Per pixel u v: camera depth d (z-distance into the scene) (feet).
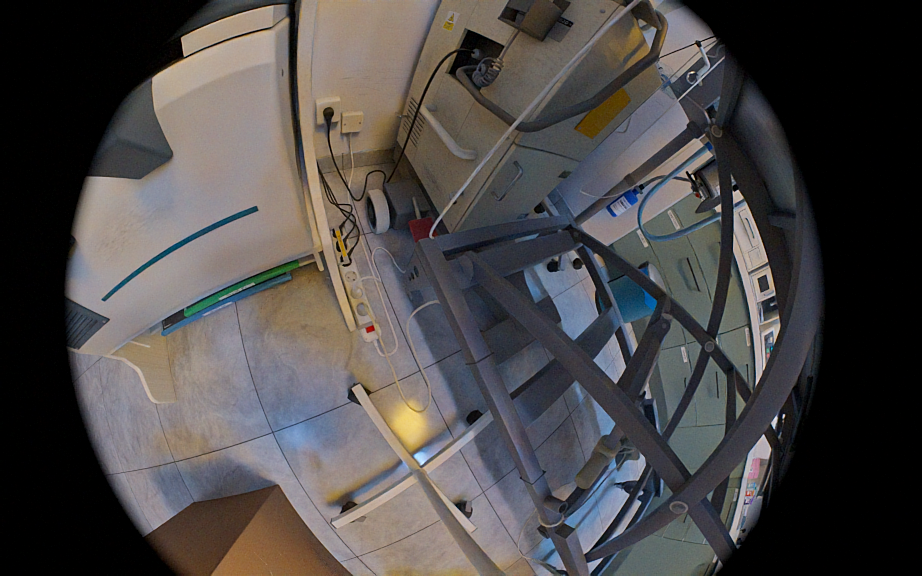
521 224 1.954
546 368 1.617
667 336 3.006
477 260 1.426
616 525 1.102
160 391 0.816
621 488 2.324
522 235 2.017
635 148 2.140
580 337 1.869
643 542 1.627
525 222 1.989
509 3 0.397
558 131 1.055
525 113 0.683
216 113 0.210
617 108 0.842
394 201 2.119
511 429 1.300
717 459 0.245
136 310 0.360
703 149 0.760
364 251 2.284
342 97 1.556
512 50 0.727
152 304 0.447
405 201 2.166
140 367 0.631
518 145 1.126
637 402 1.277
